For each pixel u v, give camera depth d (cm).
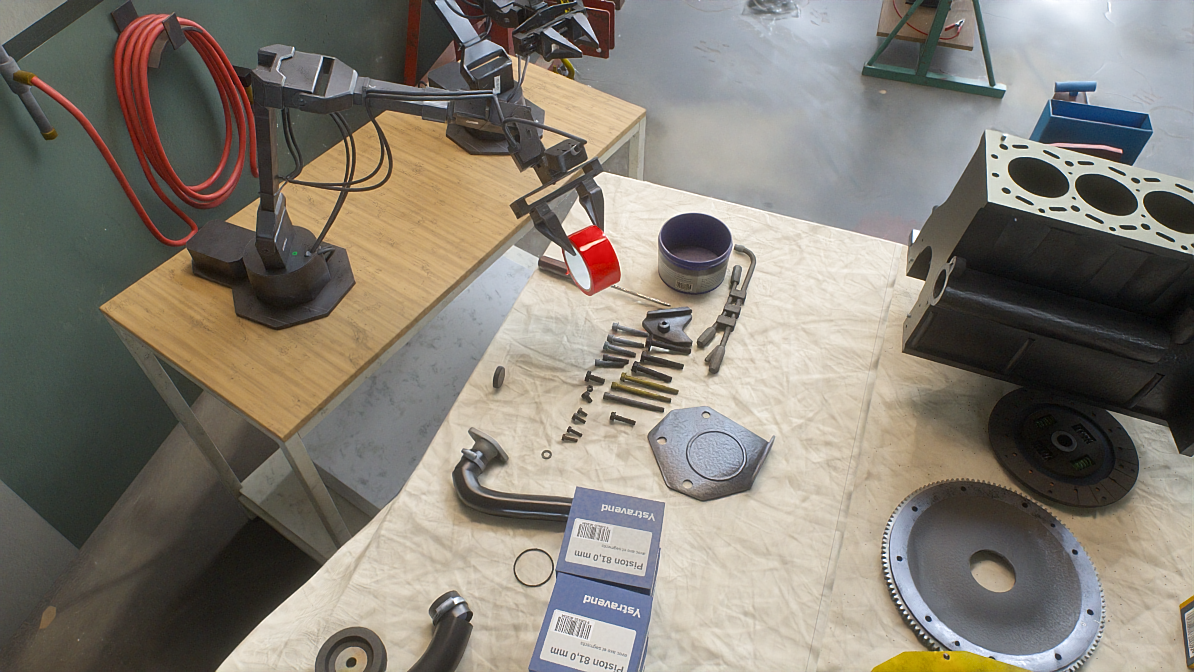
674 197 160.3
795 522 115.5
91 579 191.1
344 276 144.5
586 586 86.4
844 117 308.4
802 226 155.0
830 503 117.5
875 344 136.5
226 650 180.7
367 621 106.5
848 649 104.3
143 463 210.1
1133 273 106.4
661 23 351.7
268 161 122.0
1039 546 111.7
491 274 220.3
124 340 146.1
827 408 128.1
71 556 194.1
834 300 142.9
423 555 112.4
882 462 122.0
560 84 184.5
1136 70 329.2
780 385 131.1
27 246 163.3
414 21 263.7
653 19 353.8
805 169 288.5
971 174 113.0
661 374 131.2
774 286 145.1
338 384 130.4
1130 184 108.2
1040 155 110.1
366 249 150.2
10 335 164.3
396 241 151.6
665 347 134.5
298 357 133.9
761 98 316.2
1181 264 103.1
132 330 137.5
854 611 107.5
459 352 203.0
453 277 145.7
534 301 142.6
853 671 102.6
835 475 120.4
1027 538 112.4
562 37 137.0
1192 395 113.9
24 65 153.7
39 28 154.8
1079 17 355.7
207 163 206.6
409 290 143.6
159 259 198.6
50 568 188.7
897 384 131.3
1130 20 354.2
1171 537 114.4
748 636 105.3
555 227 120.3
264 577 191.6
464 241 151.6
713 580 110.2
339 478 180.1
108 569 192.7
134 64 169.2
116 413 197.0
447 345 204.4
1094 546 113.5
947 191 281.1
